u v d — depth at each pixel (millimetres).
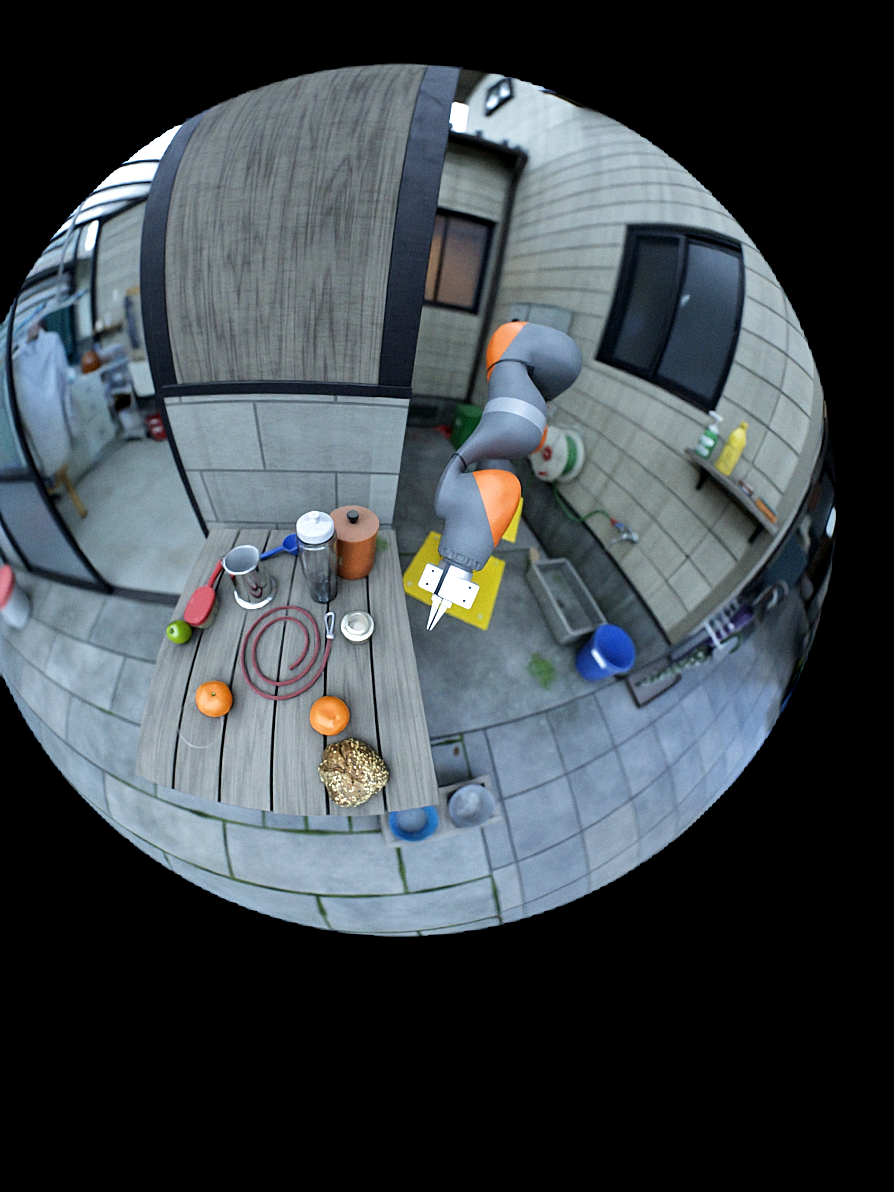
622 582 1121
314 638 537
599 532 1295
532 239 1583
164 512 1557
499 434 496
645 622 954
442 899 297
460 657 1129
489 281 2228
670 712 826
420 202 379
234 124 156
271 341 519
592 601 1281
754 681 731
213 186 273
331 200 358
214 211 315
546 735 850
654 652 869
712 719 688
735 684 802
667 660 1076
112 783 330
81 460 1604
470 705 960
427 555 1587
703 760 500
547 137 864
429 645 1164
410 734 410
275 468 716
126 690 703
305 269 440
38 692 372
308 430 663
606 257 998
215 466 682
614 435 1192
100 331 1741
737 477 580
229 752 325
